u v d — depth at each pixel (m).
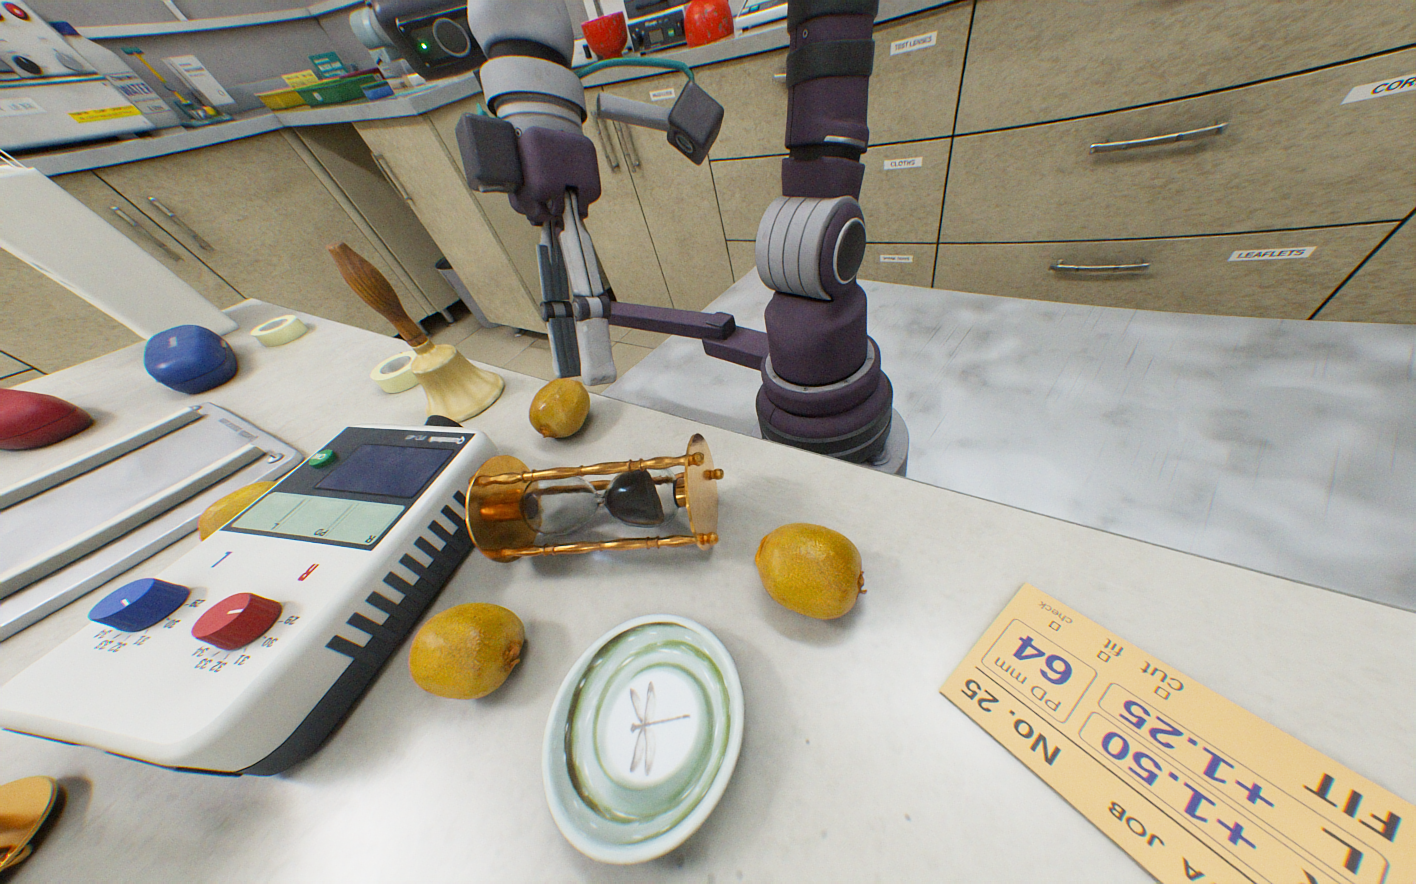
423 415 0.491
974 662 0.219
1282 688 0.198
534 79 0.215
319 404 0.556
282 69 2.378
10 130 1.654
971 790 0.192
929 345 0.636
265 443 0.496
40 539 0.451
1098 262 1.058
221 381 0.641
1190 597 0.223
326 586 0.273
